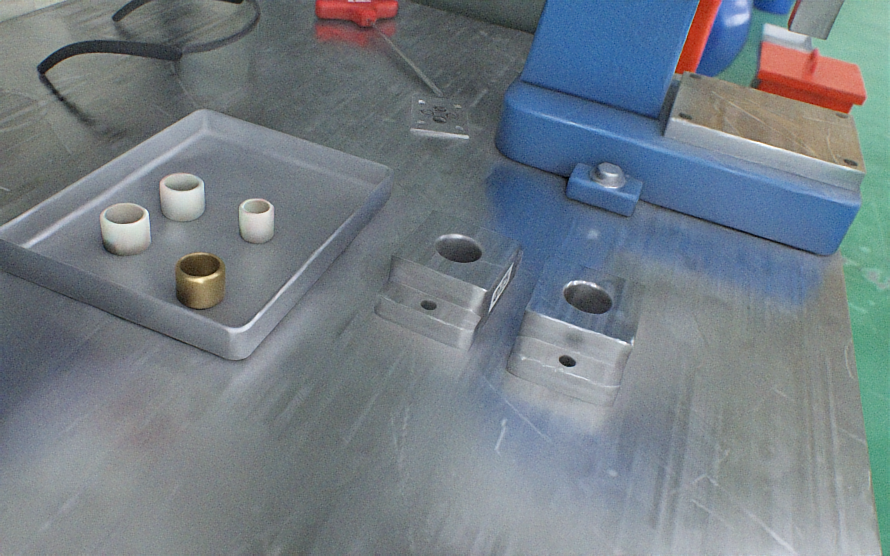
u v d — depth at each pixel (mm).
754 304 477
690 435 378
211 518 303
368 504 319
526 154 575
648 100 567
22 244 413
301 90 634
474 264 416
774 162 533
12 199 455
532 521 324
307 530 305
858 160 529
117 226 409
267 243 449
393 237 480
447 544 309
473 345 409
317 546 300
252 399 356
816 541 337
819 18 515
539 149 569
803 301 488
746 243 536
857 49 3943
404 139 590
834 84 1994
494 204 530
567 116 556
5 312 379
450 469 340
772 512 346
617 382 380
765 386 416
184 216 452
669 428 380
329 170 522
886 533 1411
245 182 500
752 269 510
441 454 346
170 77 619
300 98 622
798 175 531
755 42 3784
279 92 625
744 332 452
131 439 328
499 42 798
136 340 376
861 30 4258
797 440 386
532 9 1029
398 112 627
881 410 1686
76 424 331
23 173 479
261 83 634
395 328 411
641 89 564
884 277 2145
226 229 455
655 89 561
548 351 392
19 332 369
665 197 553
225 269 424
